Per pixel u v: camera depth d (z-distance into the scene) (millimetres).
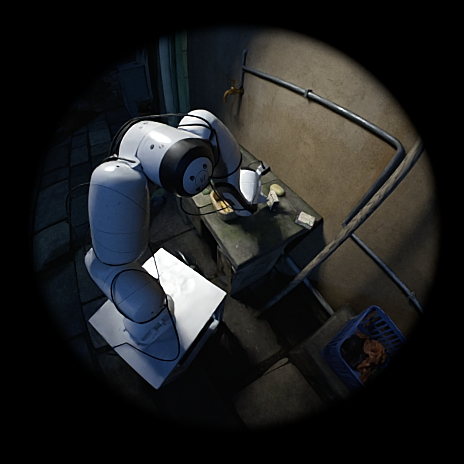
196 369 1125
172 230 1784
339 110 644
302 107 801
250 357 1199
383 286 793
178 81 2294
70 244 1577
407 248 641
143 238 352
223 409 991
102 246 311
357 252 862
